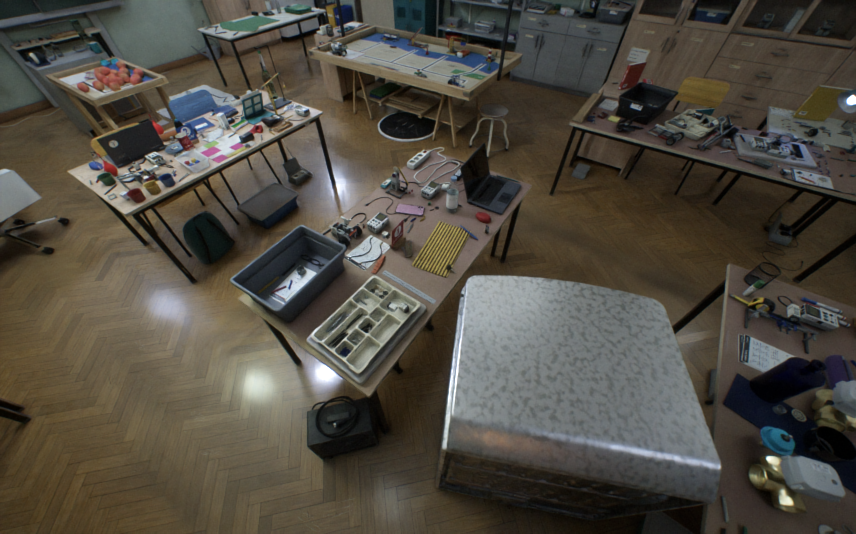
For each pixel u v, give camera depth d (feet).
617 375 3.333
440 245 5.682
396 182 6.414
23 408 6.194
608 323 3.728
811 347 4.416
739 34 12.316
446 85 9.885
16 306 7.744
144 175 6.962
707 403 6.187
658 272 8.324
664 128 8.116
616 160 10.815
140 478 5.479
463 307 3.892
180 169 7.273
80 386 6.494
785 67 11.155
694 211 9.863
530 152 12.078
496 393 3.221
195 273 8.377
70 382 6.548
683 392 3.218
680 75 12.779
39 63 11.411
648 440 2.942
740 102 12.312
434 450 5.728
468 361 3.439
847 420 3.642
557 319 3.766
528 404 3.151
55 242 9.135
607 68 13.861
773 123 8.526
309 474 5.504
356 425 5.090
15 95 13.799
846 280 8.127
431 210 6.306
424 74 10.822
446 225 6.017
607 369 3.375
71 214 9.914
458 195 6.037
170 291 8.008
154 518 5.130
